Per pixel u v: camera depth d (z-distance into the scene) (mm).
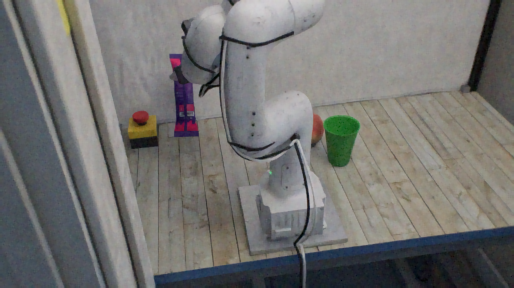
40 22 351
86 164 427
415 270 1926
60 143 408
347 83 1392
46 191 417
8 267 459
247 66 733
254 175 1177
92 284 489
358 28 1301
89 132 453
